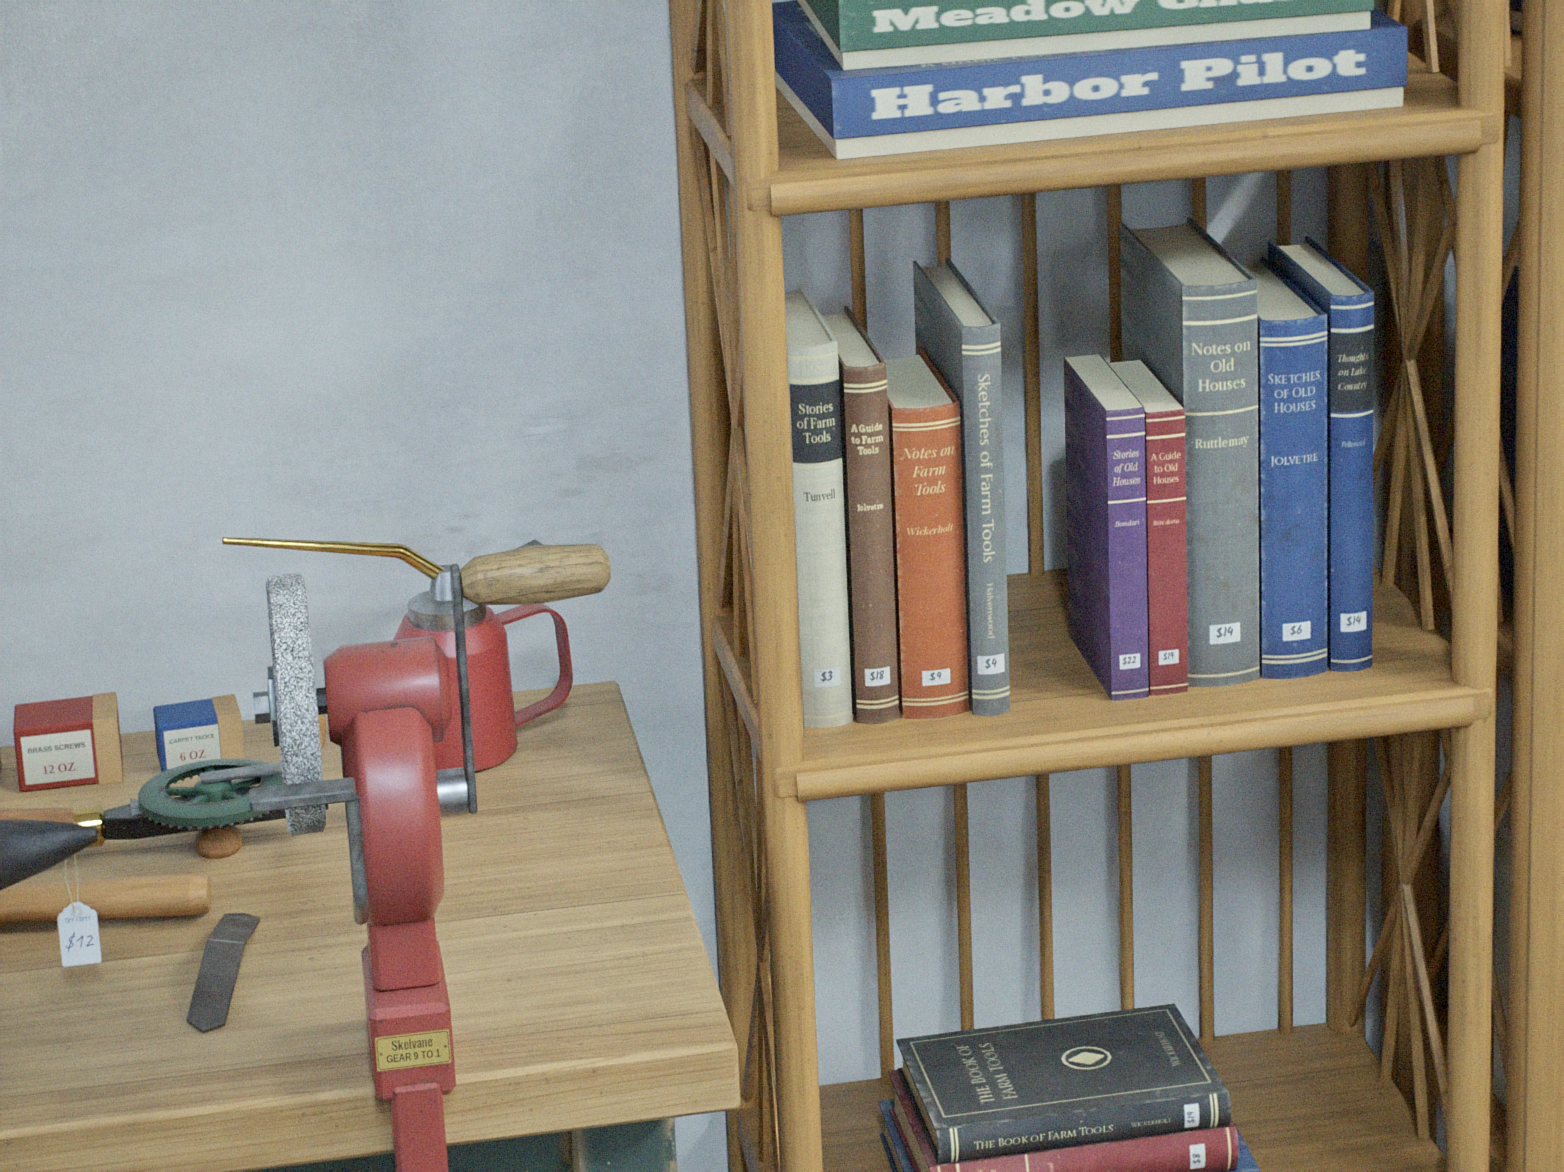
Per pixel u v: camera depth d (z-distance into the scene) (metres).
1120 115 2.287
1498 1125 2.633
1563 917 2.462
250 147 2.488
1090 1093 2.532
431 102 2.499
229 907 2.295
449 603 2.458
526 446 2.577
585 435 2.582
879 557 2.372
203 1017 2.143
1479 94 2.298
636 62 2.514
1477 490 2.372
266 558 2.570
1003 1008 2.758
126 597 2.562
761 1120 2.618
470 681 2.453
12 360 2.503
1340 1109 2.666
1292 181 2.613
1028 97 2.271
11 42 2.444
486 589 2.011
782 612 2.319
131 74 2.462
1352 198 2.591
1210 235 2.614
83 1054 2.119
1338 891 2.745
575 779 2.455
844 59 2.265
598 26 2.503
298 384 2.539
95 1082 2.086
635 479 2.597
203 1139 2.056
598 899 2.279
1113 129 2.288
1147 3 2.277
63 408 2.518
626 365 2.573
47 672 2.568
